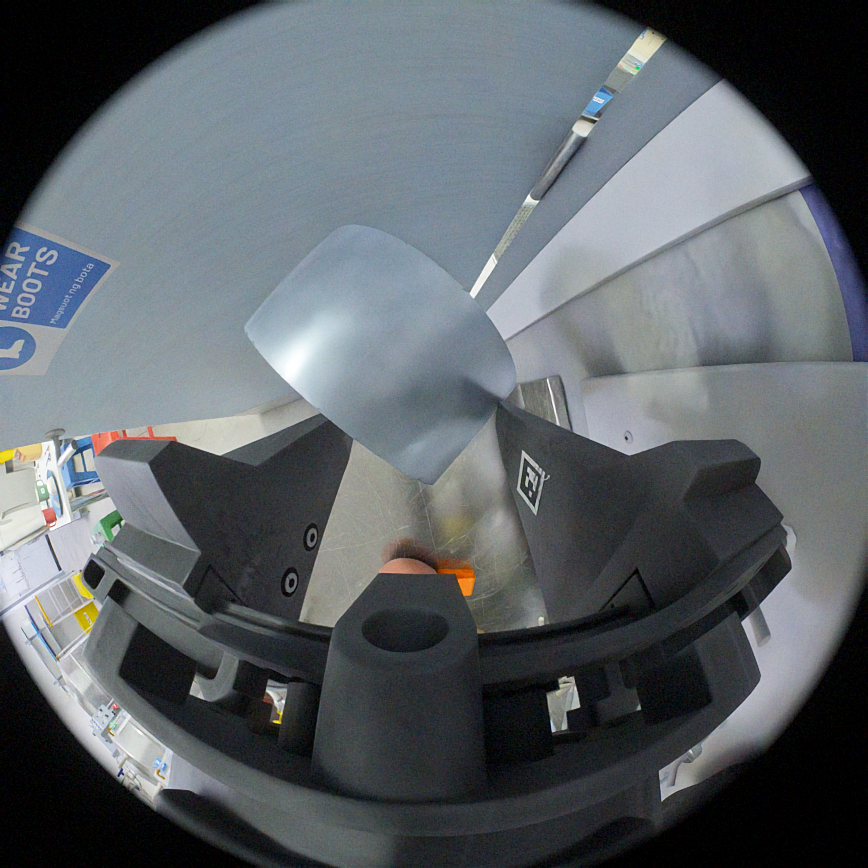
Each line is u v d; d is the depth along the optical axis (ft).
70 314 0.207
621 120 0.168
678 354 0.376
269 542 0.172
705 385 0.265
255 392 2.257
